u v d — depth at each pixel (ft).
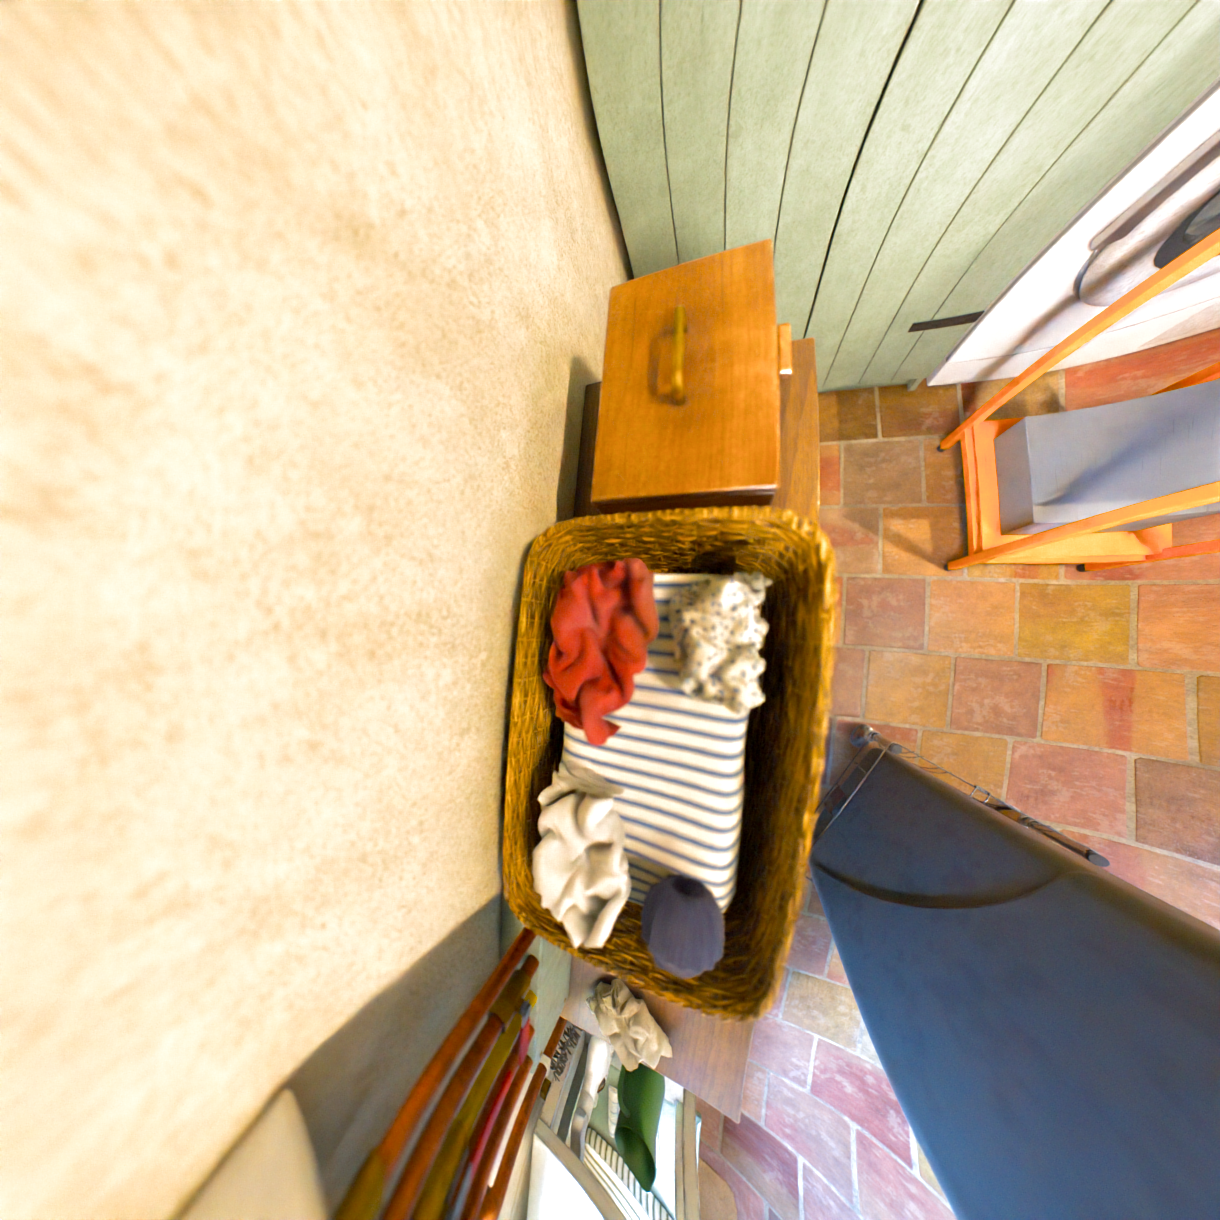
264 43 0.416
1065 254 1.727
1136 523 1.828
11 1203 0.332
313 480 0.561
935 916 1.303
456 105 0.708
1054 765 2.319
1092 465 1.851
